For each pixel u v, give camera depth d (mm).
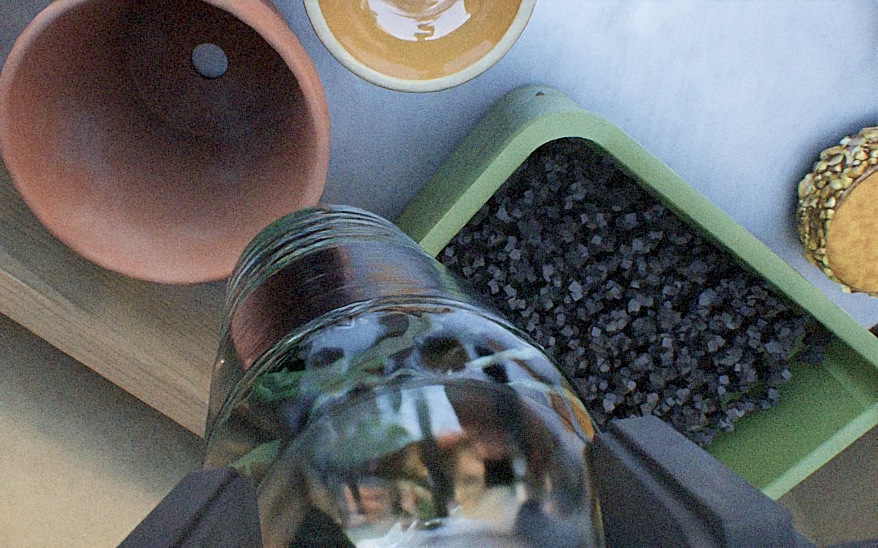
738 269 400
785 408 407
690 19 376
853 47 382
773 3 373
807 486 1296
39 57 294
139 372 354
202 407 363
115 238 327
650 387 410
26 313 340
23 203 367
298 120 343
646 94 392
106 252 320
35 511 359
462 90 390
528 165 374
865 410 375
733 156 407
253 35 373
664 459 82
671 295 397
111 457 408
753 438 414
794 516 1227
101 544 371
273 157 360
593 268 383
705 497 70
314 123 292
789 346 398
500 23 304
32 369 411
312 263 176
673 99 393
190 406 363
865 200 381
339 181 411
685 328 384
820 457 386
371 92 390
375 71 305
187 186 364
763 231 427
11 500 354
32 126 308
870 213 385
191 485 96
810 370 407
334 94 391
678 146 404
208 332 396
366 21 314
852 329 353
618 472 90
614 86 390
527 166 374
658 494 76
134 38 374
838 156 390
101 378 439
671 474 77
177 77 382
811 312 349
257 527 103
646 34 379
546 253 371
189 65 380
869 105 395
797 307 409
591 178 376
